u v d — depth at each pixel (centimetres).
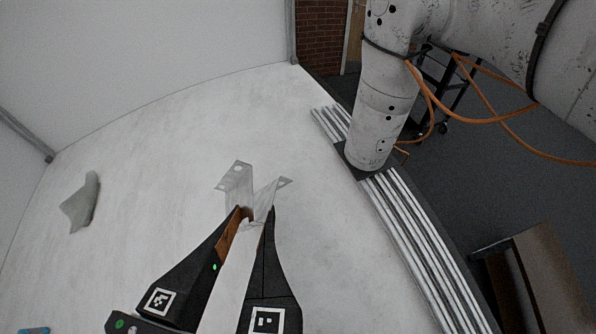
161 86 57.4
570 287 42.5
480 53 11.7
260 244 14.2
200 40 51.8
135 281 24.5
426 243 27.8
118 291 22.6
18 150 29.2
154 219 32.3
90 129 50.9
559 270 50.0
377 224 32.5
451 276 24.2
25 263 20.0
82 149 46.4
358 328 22.3
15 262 19.1
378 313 23.5
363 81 24.3
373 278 26.9
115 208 33.1
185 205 34.6
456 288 23.4
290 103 53.3
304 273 27.9
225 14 48.3
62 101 36.7
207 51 56.2
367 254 29.4
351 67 242.6
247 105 53.3
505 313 63.2
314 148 43.0
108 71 41.5
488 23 8.9
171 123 50.3
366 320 23.0
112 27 32.7
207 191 36.6
